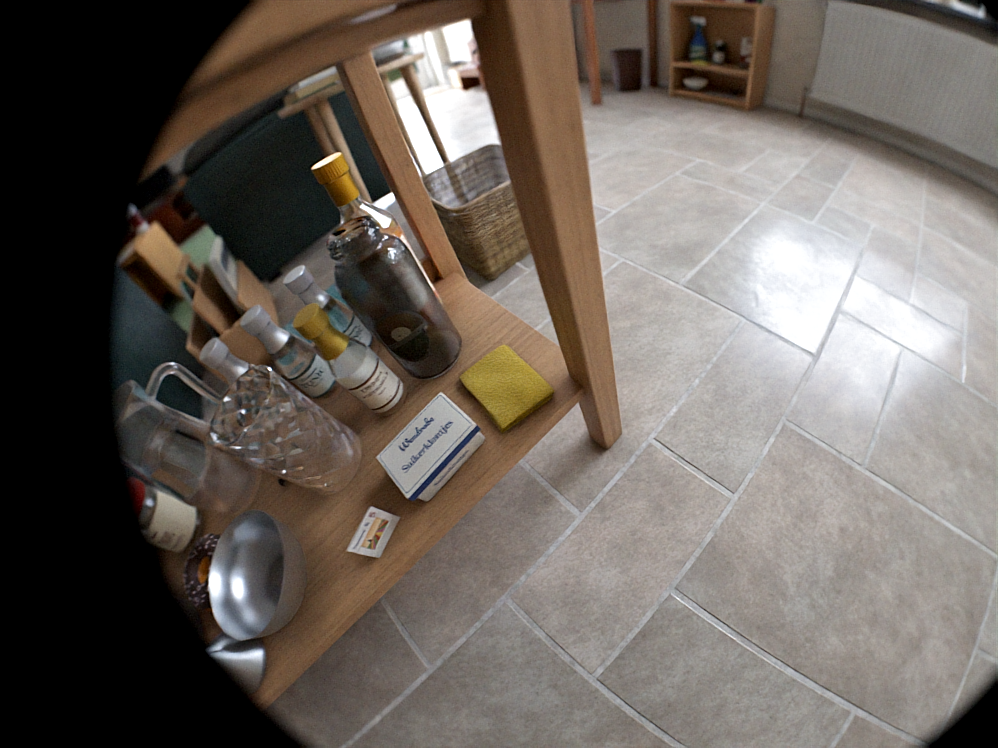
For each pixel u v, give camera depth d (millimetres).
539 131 167
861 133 1443
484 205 675
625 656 359
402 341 346
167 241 1086
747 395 584
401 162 385
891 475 464
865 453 494
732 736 279
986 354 578
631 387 612
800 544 426
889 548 397
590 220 240
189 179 586
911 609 335
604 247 865
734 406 573
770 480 490
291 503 316
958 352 591
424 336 361
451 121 1938
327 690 301
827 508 451
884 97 1181
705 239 862
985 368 557
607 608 401
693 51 1604
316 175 277
